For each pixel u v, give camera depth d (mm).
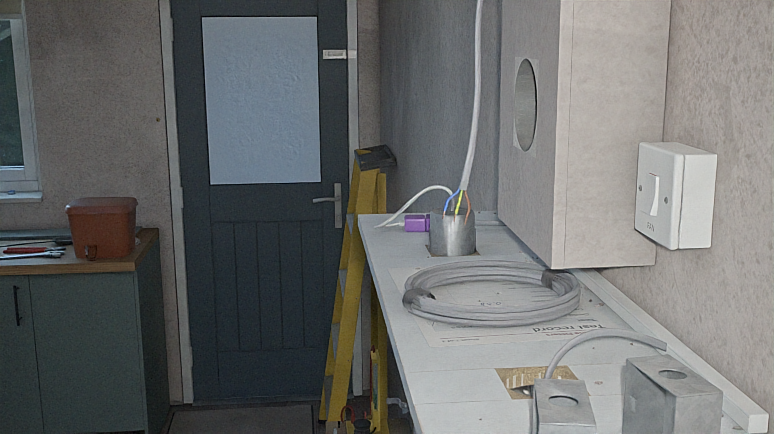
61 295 3578
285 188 4180
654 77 855
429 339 894
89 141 4024
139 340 3650
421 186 2715
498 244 1283
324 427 4091
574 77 847
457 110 2038
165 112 4056
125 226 3572
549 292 1049
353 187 3810
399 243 1293
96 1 3896
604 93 853
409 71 2942
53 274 3557
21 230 4028
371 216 1479
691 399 586
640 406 661
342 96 4113
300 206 4206
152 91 4003
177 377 4307
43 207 4068
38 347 3616
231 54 4034
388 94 3697
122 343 3646
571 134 859
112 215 3542
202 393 4361
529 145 1005
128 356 3661
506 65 1060
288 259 4268
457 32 2010
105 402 3694
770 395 680
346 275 3493
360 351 4391
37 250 3684
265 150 4143
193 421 4138
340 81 4097
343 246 3878
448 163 2188
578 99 852
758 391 698
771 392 679
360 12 4017
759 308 693
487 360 838
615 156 868
